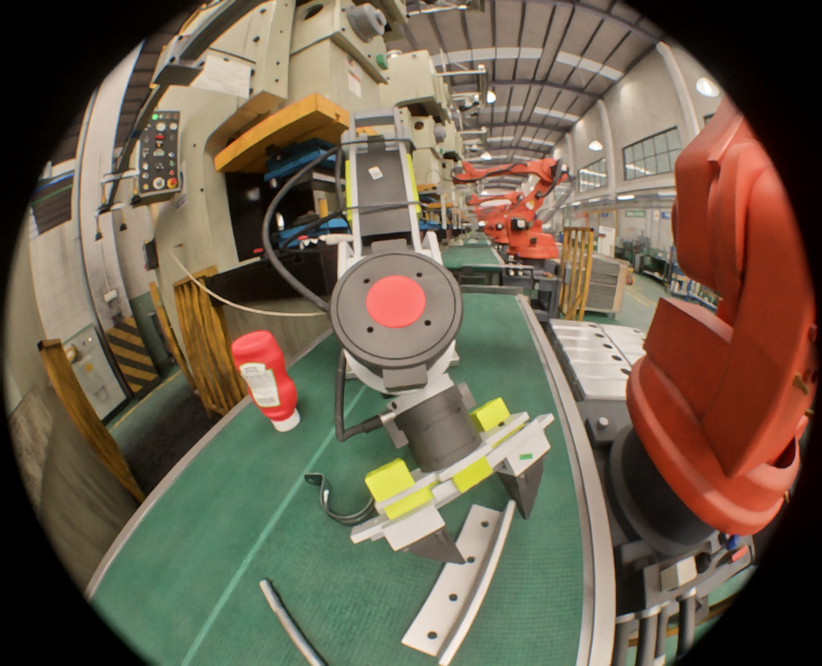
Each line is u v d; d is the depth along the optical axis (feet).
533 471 0.558
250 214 4.569
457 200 21.499
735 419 0.227
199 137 1.946
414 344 0.321
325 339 2.041
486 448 0.514
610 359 3.962
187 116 1.667
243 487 0.761
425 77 5.514
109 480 1.581
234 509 0.659
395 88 6.050
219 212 2.924
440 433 0.523
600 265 7.697
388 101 6.473
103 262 3.285
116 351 4.450
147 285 6.542
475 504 0.701
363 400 1.269
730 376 0.273
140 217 5.128
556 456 0.810
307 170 0.621
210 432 1.057
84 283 2.869
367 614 0.388
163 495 0.609
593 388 3.350
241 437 1.025
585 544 0.479
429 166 8.400
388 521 0.487
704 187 0.246
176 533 0.473
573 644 0.184
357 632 0.332
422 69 5.283
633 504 0.826
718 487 0.266
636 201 19.076
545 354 1.534
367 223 0.686
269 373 0.910
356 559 0.551
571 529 0.531
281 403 0.987
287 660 0.200
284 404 0.999
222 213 2.991
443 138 7.867
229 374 3.662
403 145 0.674
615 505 0.932
